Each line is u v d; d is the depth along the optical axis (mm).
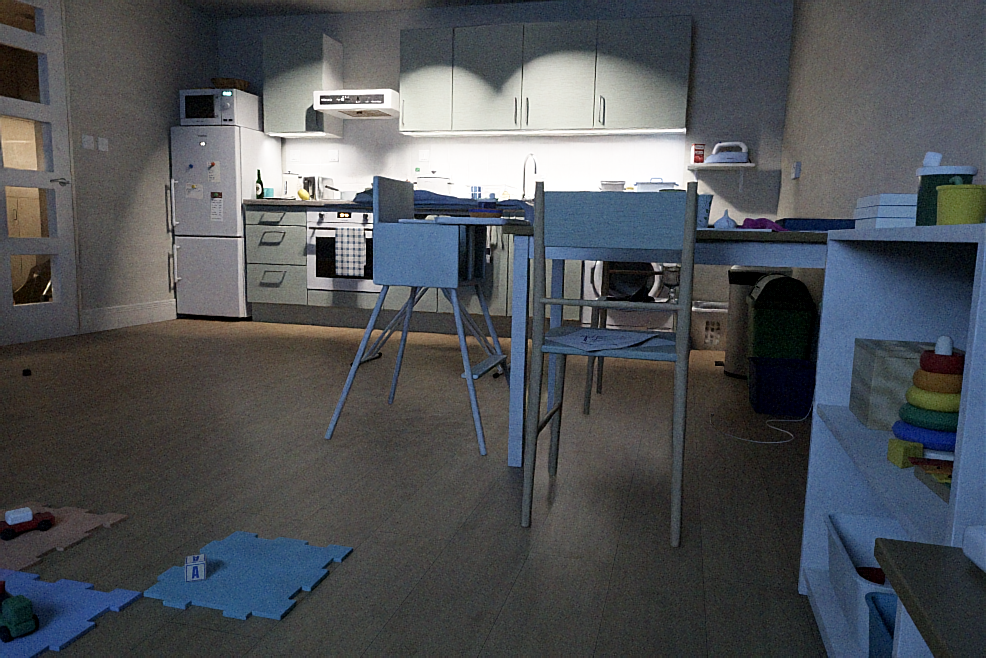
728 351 3723
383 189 2441
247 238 5249
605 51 4693
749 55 4767
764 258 1959
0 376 3300
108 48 4698
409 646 1244
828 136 3188
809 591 1380
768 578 1526
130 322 4989
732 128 4848
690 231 1573
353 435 2495
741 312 3626
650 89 4650
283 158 5732
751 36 4751
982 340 667
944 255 1322
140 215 5047
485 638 1274
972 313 676
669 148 4962
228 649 1224
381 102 4978
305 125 5303
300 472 2107
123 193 4886
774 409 2939
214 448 2314
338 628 1294
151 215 5150
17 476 2024
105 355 3876
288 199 5246
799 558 1626
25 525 1626
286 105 5322
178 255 5358
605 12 4967
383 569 1521
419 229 2369
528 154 5054
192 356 3909
